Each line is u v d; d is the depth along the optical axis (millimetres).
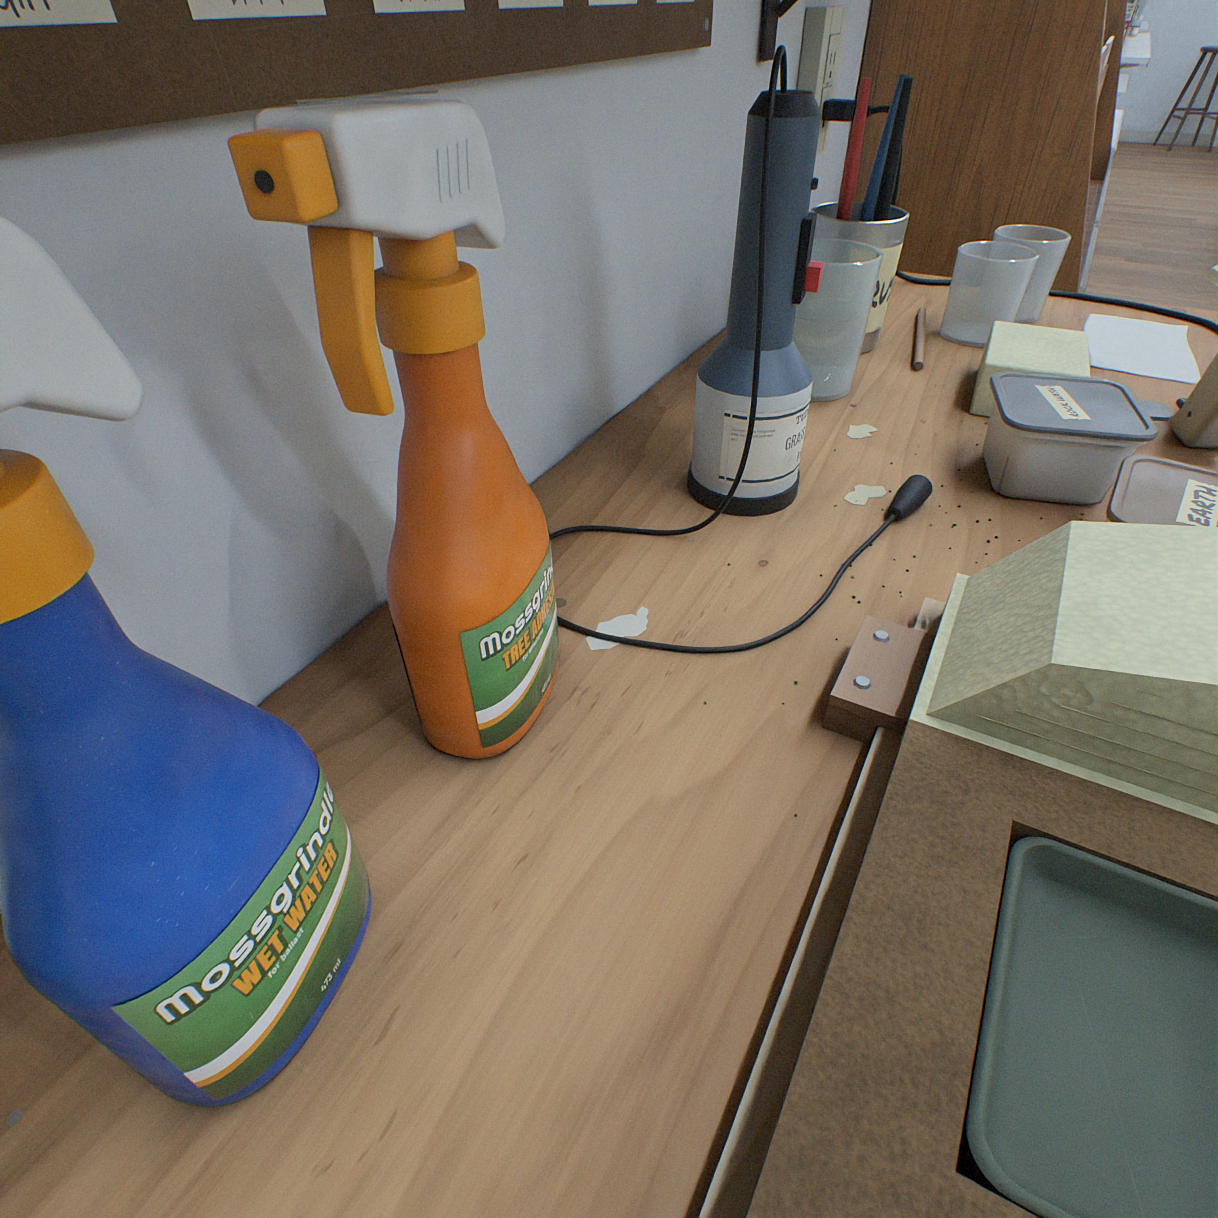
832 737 320
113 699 150
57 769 147
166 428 265
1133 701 236
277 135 153
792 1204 167
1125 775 253
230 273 269
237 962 186
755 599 393
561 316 465
